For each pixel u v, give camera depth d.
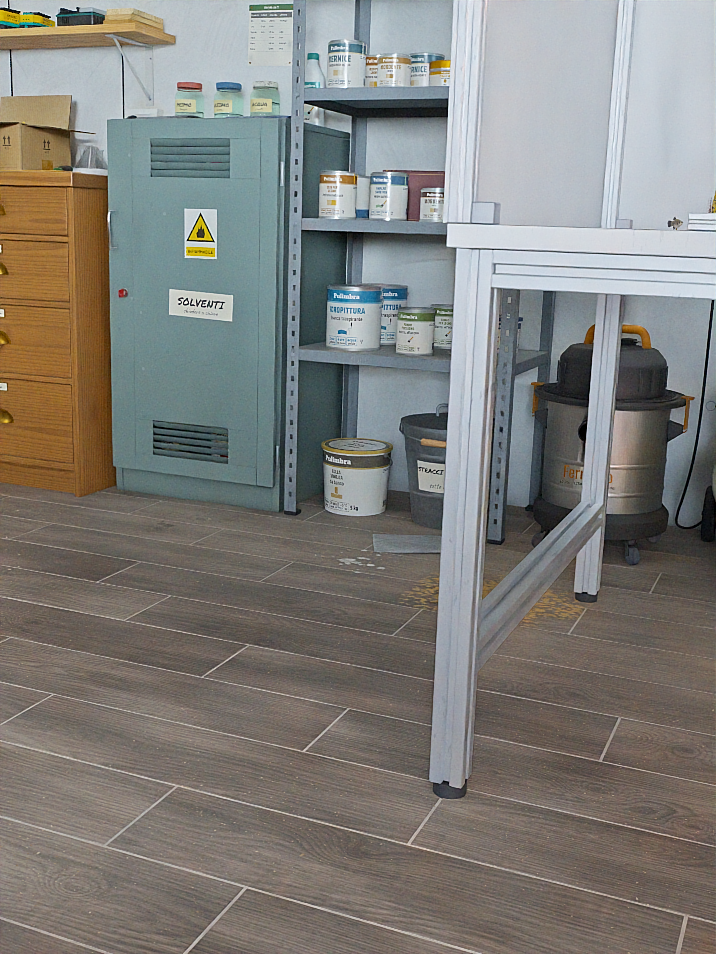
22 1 3.559
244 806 1.511
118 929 1.239
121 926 1.245
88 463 3.180
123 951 1.202
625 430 2.625
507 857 1.409
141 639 2.102
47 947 1.204
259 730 1.740
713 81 2.154
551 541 2.046
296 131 2.850
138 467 3.198
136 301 3.091
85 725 1.736
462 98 1.341
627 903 1.320
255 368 2.986
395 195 2.808
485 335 1.397
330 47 2.796
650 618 2.318
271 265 2.907
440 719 1.528
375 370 3.331
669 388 3.005
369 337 2.942
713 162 2.183
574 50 1.881
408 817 1.497
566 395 2.652
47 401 3.142
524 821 1.497
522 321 3.127
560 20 1.772
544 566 1.887
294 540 2.802
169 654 2.033
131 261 3.072
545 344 3.100
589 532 2.233
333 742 1.708
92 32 3.211
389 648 2.100
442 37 3.059
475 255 1.393
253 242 2.915
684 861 1.414
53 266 3.044
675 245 1.277
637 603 2.408
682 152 2.201
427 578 2.532
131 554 2.637
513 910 1.299
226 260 2.956
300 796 1.542
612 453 2.639
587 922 1.281
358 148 3.201
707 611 2.372
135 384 3.146
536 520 2.804
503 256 1.368
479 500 1.449
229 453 3.069
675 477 3.045
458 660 1.500
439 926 1.264
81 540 2.738
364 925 1.261
